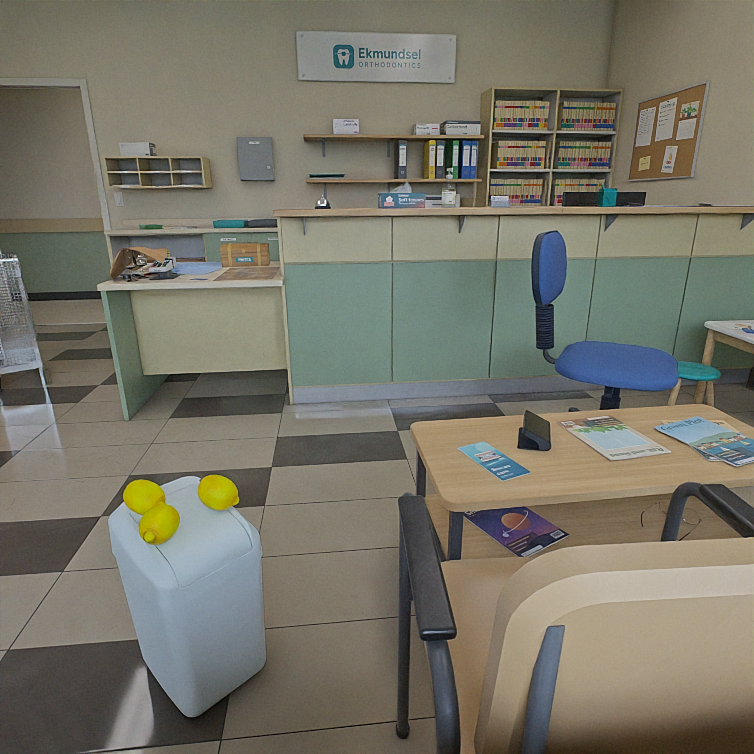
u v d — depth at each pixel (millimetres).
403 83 4530
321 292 2745
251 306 2911
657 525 1578
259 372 3502
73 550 1722
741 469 1380
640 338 3041
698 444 1503
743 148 3202
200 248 4786
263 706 1185
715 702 444
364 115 4580
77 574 1610
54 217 5851
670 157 3864
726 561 380
